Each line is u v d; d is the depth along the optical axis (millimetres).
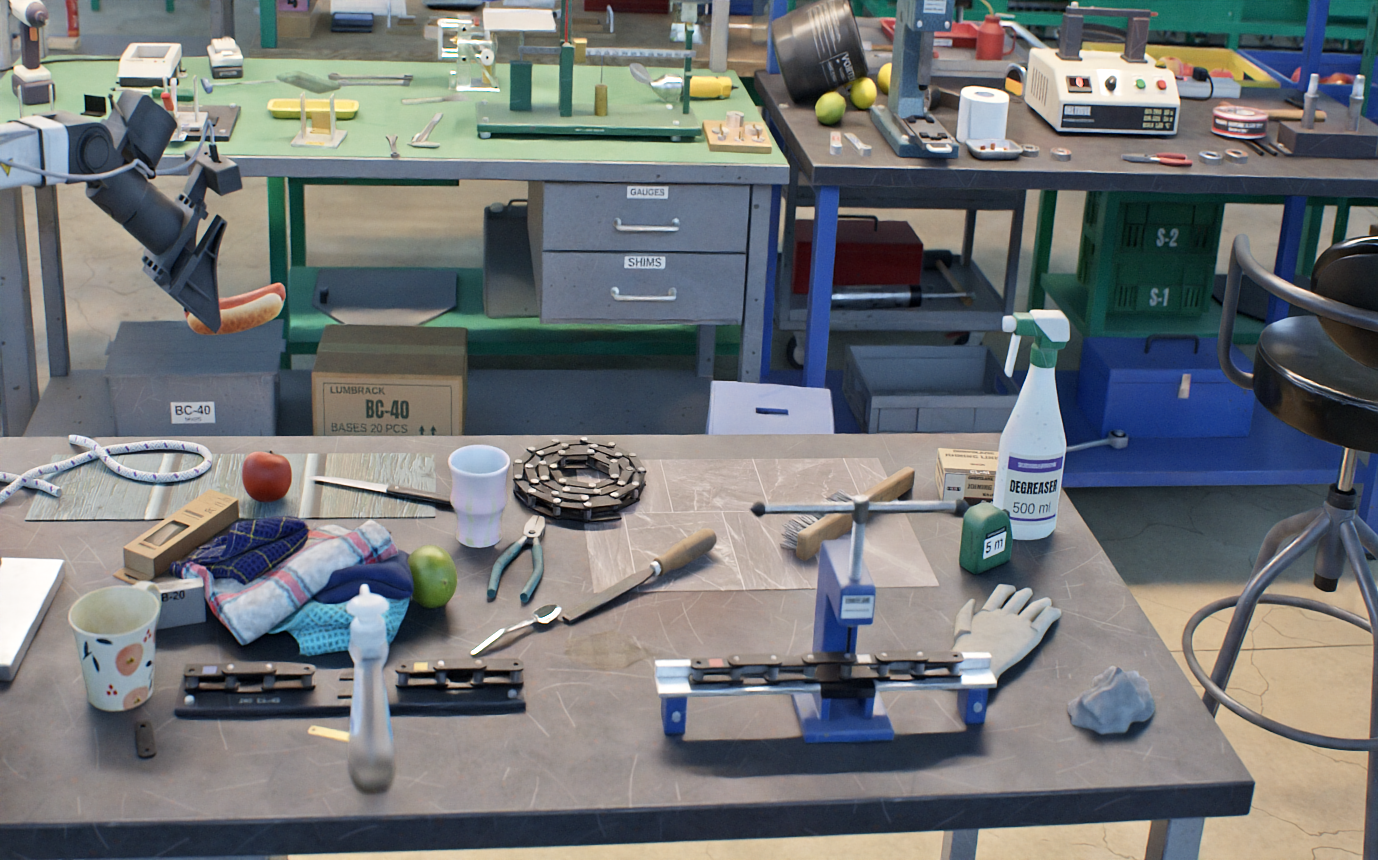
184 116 3609
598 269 3668
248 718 1782
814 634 1888
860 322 4928
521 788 1707
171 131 1984
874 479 2346
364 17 4499
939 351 4404
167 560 2030
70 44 6999
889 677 1823
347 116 3711
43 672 1830
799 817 1720
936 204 4836
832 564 1805
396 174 3511
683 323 3751
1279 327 2999
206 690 1797
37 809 1629
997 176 3681
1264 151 3936
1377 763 2899
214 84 3872
